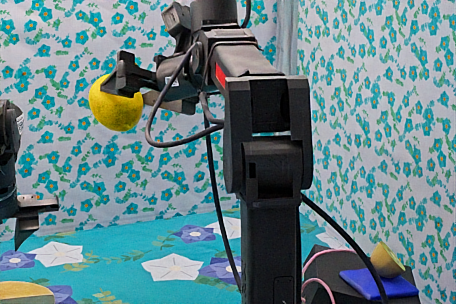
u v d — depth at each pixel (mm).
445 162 1585
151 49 1931
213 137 2023
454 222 1577
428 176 1632
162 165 2002
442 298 1626
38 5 1836
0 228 1924
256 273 1126
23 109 1878
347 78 1837
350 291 1496
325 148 1939
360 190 1835
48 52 1866
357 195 1846
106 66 1910
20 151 1898
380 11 1712
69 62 1884
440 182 1602
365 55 1772
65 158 1931
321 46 1911
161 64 1464
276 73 1150
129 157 1974
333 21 1860
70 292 1735
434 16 1570
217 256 1869
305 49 1970
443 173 1592
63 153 1927
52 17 1851
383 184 1761
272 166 1108
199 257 1865
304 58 1978
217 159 2039
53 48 1867
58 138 1916
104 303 1698
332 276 1531
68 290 1742
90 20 1876
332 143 1912
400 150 1701
